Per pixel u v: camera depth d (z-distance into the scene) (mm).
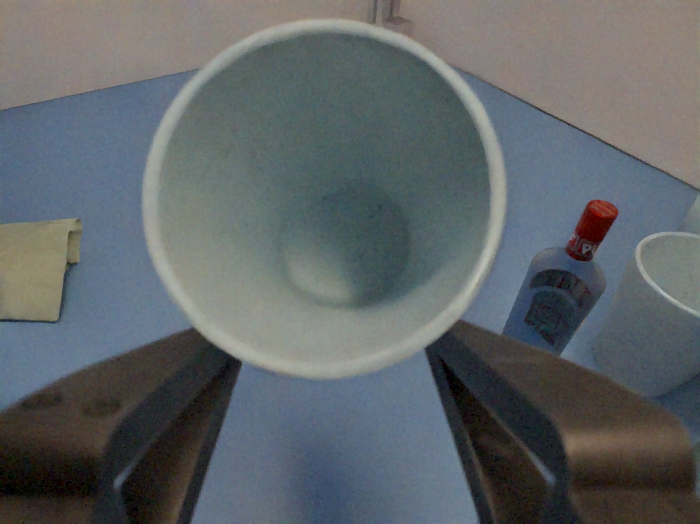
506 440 109
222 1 659
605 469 68
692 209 337
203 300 109
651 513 66
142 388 83
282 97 129
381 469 286
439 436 302
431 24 746
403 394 323
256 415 308
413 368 338
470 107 101
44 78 593
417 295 139
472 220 115
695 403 326
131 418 75
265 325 127
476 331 117
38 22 556
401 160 155
